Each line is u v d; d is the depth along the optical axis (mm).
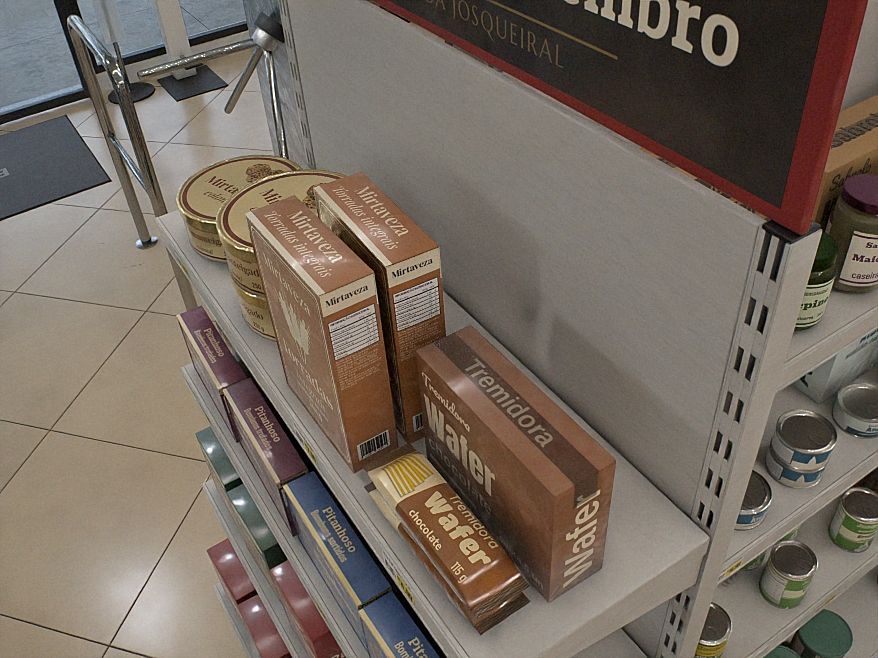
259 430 1157
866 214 967
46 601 2097
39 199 3659
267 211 812
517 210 852
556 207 788
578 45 670
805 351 957
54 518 2301
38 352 2859
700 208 619
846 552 1420
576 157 728
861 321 994
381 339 777
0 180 3822
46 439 2537
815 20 476
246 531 1385
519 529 720
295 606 1227
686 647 927
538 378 962
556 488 636
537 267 863
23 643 2007
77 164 3887
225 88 4451
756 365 631
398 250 748
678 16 566
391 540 795
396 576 790
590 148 706
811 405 1290
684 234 647
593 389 864
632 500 813
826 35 474
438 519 738
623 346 783
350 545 1003
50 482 2403
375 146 1101
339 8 1025
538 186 800
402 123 1003
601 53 650
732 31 531
